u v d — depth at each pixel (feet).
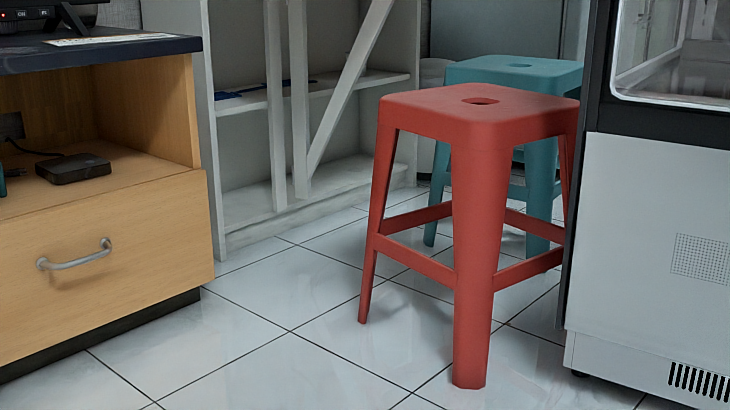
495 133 3.295
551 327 4.280
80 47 3.435
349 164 6.893
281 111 5.335
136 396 3.584
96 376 3.756
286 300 4.626
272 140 5.353
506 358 3.943
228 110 5.008
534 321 4.353
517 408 3.495
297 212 5.871
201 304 4.567
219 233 5.129
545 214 4.915
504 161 3.382
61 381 3.706
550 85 4.660
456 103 3.743
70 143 4.798
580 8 6.528
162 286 4.155
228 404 3.526
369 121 7.113
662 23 9.824
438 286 4.829
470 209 3.402
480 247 3.447
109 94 4.683
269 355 3.973
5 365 3.656
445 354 3.986
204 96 4.782
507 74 4.785
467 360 3.615
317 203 6.042
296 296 4.682
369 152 7.231
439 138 3.494
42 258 3.510
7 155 4.477
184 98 4.072
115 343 4.088
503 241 5.612
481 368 3.628
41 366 3.823
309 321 4.354
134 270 3.973
